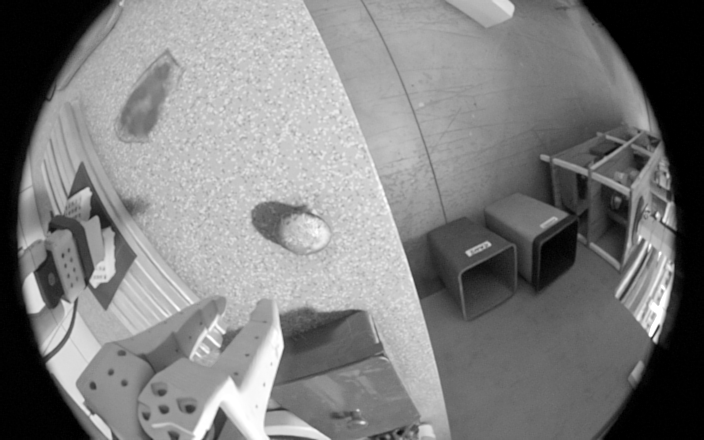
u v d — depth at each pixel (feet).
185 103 0.638
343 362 0.746
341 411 0.826
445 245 3.655
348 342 0.831
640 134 2.409
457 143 3.750
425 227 4.201
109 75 0.497
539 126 3.721
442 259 3.654
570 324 2.337
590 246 3.087
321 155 0.757
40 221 0.593
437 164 3.846
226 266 0.849
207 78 0.620
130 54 0.493
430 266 4.480
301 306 0.935
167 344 0.258
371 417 0.868
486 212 4.120
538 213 3.271
